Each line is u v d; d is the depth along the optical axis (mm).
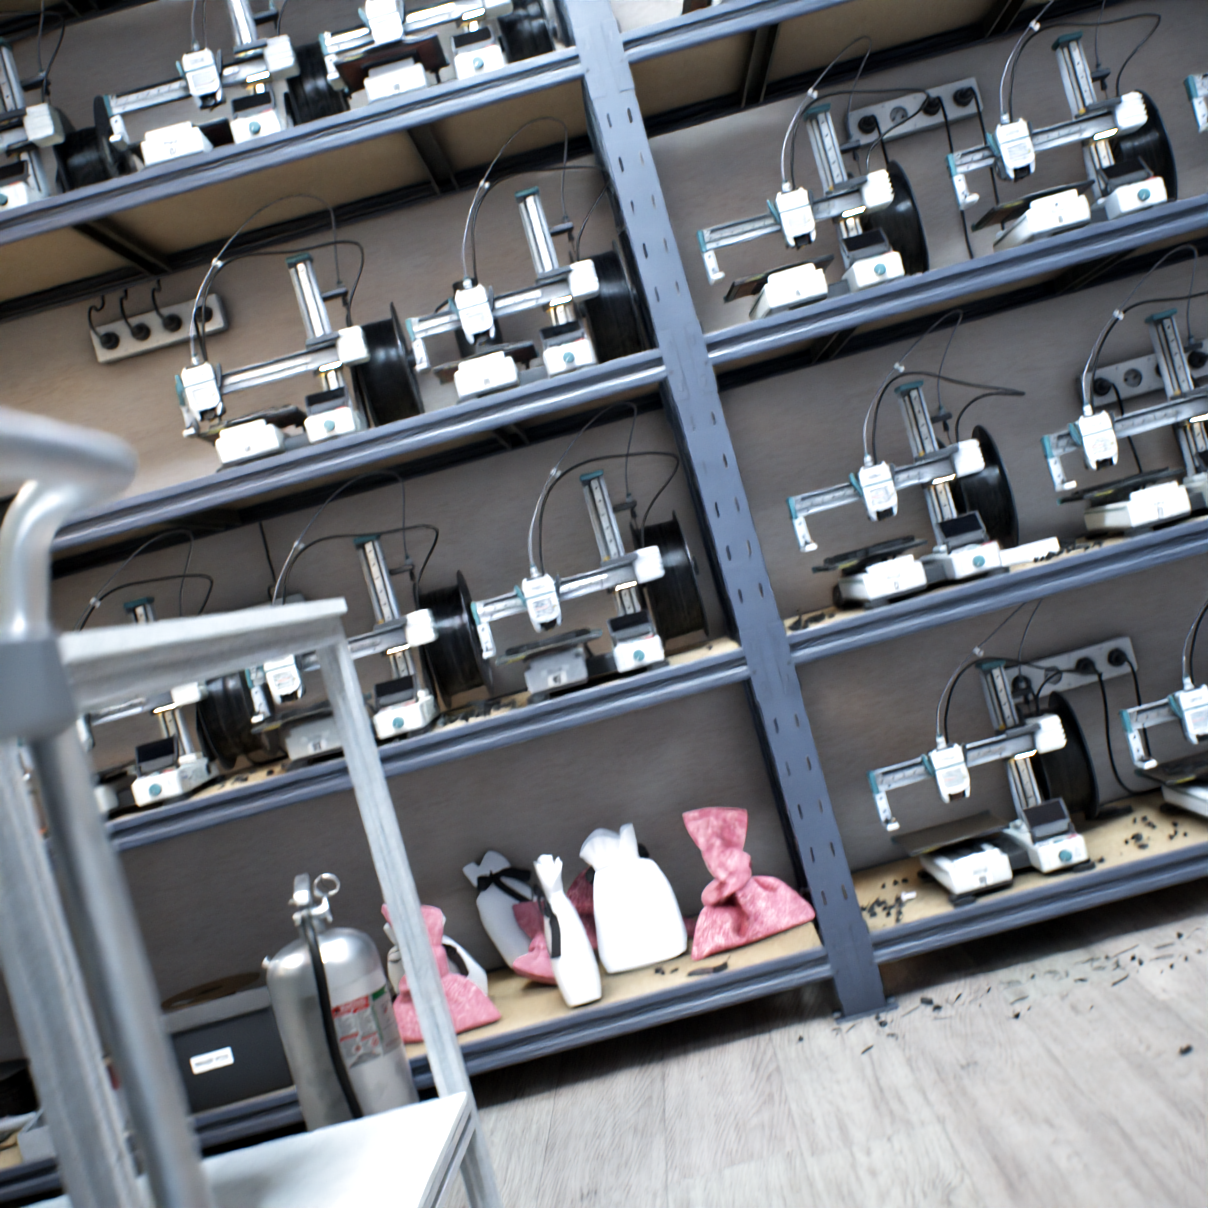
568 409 3586
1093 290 3771
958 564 3194
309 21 3806
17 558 790
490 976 3707
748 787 3804
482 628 3369
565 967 3206
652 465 3800
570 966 3203
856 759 3797
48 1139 3224
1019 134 3275
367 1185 2146
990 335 3778
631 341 3476
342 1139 2378
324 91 3449
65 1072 1249
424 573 3816
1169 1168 2152
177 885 3838
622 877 3392
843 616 3257
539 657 3492
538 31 3454
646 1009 3170
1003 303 3727
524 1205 2660
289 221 3741
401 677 3306
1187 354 3726
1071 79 3359
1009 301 3726
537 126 3537
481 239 3803
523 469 3807
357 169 3483
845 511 3791
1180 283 3766
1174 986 2836
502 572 3811
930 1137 2475
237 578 3826
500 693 3815
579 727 3811
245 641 1957
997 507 3452
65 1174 1242
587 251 3797
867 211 3362
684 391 3145
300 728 3218
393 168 3550
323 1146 2370
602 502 3388
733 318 3791
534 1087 3285
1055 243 3126
